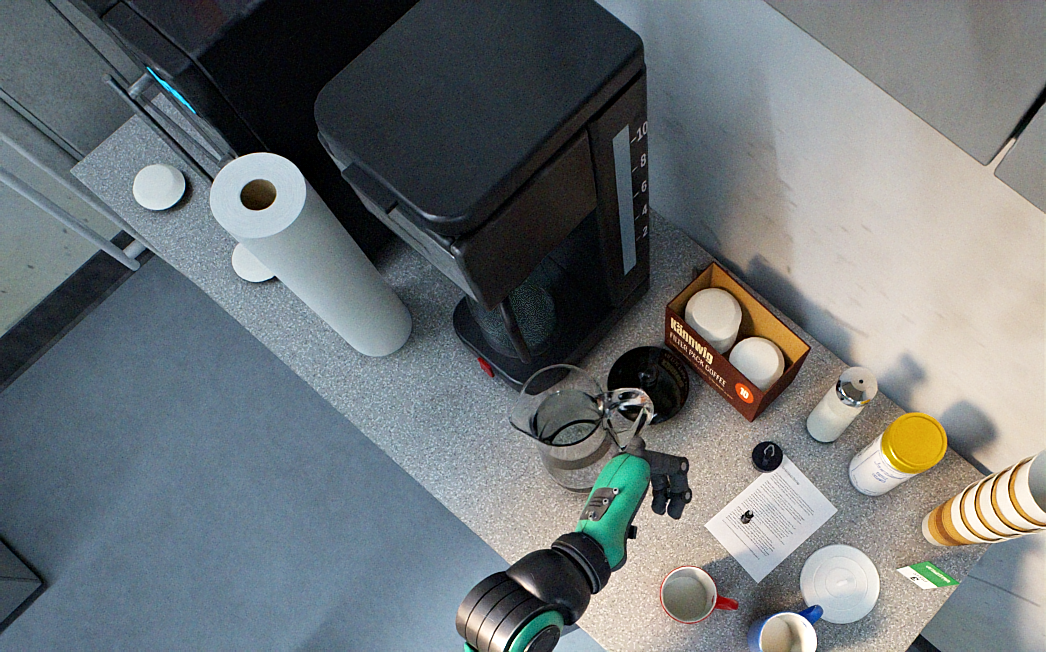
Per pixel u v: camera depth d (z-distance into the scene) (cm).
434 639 159.6
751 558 71.8
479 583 37.6
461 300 71.8
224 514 163.5
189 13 48.1
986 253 51.3
